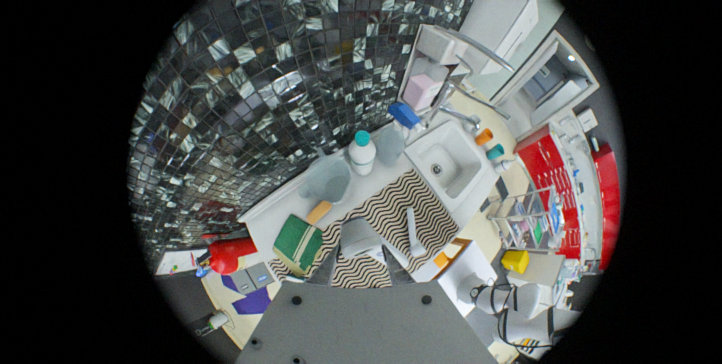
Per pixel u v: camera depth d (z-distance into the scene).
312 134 0.310
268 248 0.351
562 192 0.986
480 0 0.101
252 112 0.154
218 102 0.096
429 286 0.066
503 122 2.079
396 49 0.219
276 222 0.388
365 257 0.390
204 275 0.234
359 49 0.183
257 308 0.692
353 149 0.336
